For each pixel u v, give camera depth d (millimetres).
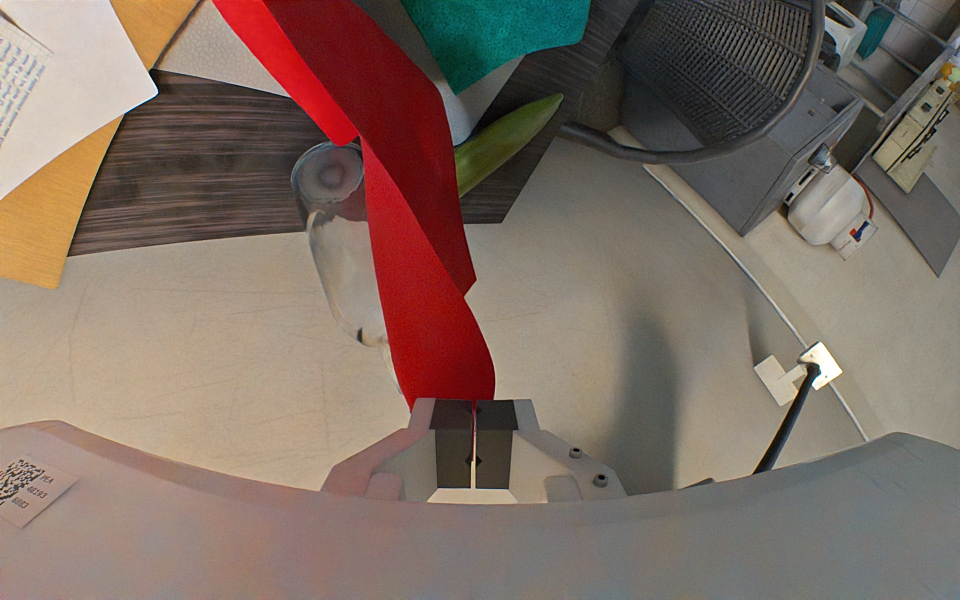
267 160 216
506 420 79
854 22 985
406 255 80
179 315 241
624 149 540
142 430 178
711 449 395
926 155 943
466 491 253
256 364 249
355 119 60
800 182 1057
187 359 224
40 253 148
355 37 96
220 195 215
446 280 73
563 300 469
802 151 763
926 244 880
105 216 170
